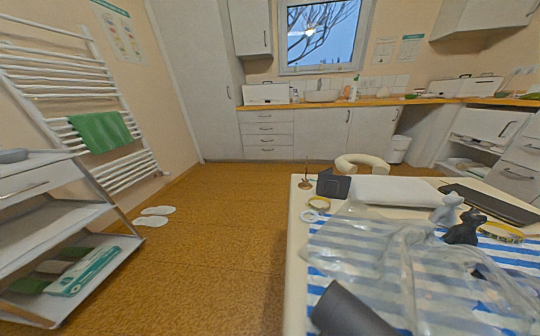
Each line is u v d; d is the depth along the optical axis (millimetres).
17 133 741
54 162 585
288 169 1922
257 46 1604
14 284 683
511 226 396
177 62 1547
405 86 1888
